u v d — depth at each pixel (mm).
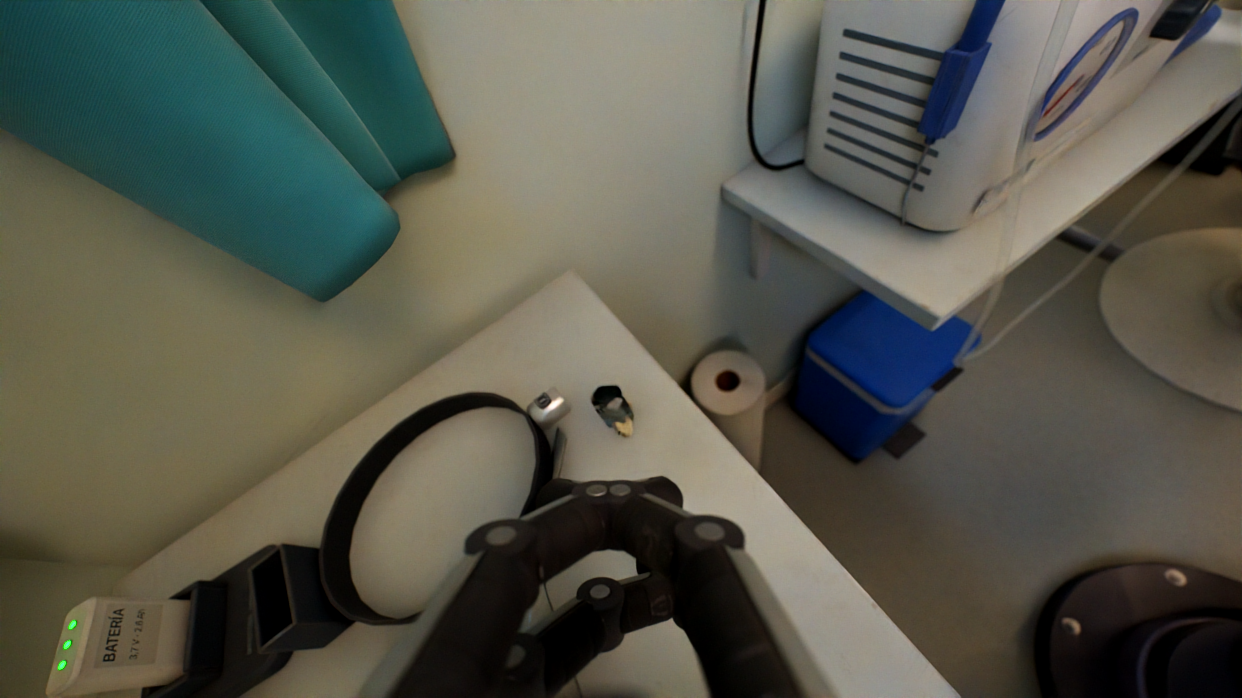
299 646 290
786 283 765
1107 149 385
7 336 259
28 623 336
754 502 280
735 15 373
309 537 362
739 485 288
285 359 362
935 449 1020
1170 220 1139
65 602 362
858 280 404
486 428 368
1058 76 262
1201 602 747
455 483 349
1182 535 831
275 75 182
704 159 464
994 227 377
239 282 306
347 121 207
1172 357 970
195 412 351
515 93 320
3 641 319
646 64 359
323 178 183
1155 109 392
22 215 230
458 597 81
